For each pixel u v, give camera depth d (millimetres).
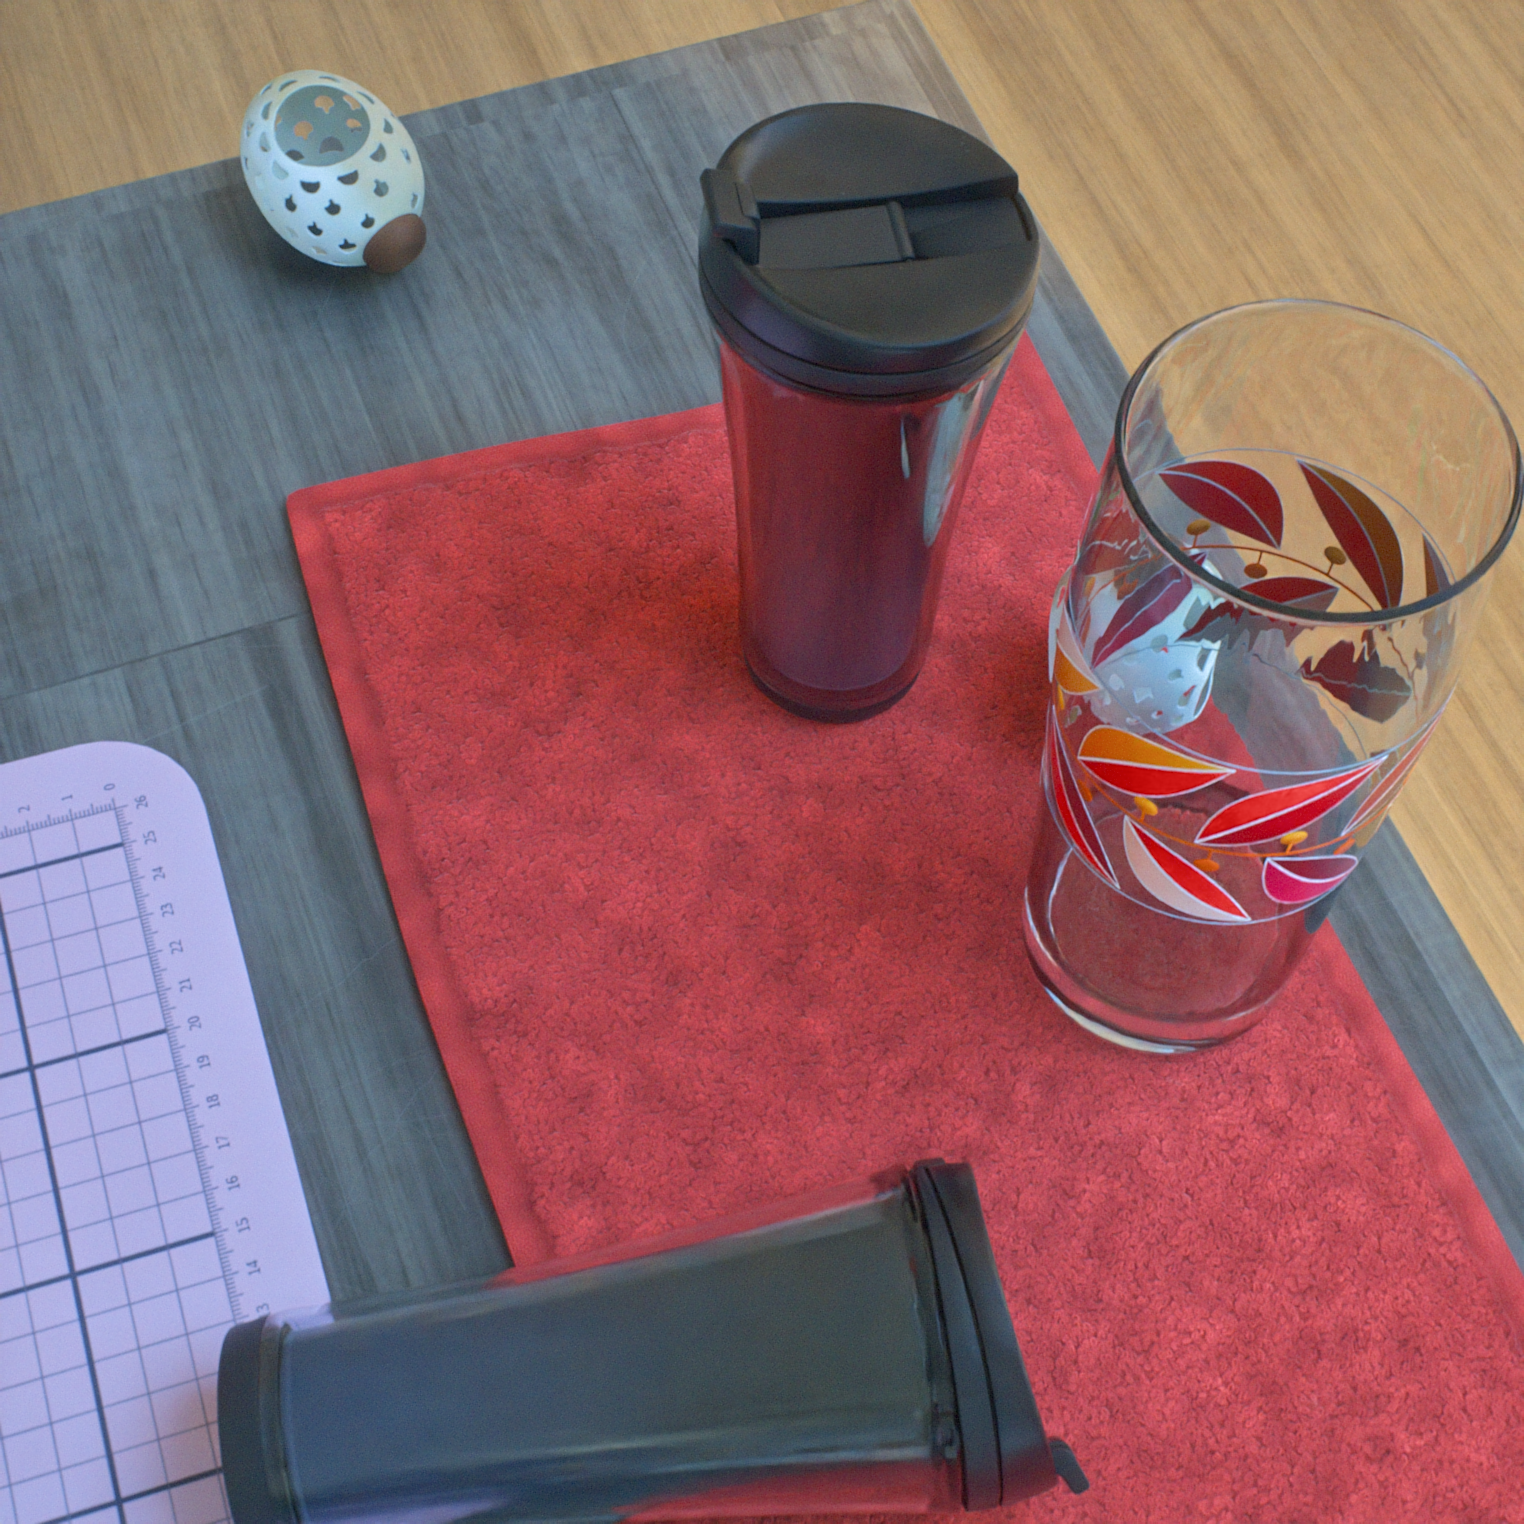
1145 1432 526
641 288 692
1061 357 683
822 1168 554
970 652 627
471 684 617
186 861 591
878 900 590
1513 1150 566
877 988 578
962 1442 471
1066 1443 493
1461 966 590
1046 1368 533
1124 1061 570
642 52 2028
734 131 724
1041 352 684
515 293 689
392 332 681
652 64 737
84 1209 546
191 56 2010
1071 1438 525
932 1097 564
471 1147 559
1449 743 1708
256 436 661
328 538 639
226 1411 477
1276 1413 529
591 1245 544
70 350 674
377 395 669
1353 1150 561
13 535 642
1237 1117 564
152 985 574
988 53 2040
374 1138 559
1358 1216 552
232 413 664
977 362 494
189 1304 535
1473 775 1695
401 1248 546
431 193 707
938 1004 576
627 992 575
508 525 643
